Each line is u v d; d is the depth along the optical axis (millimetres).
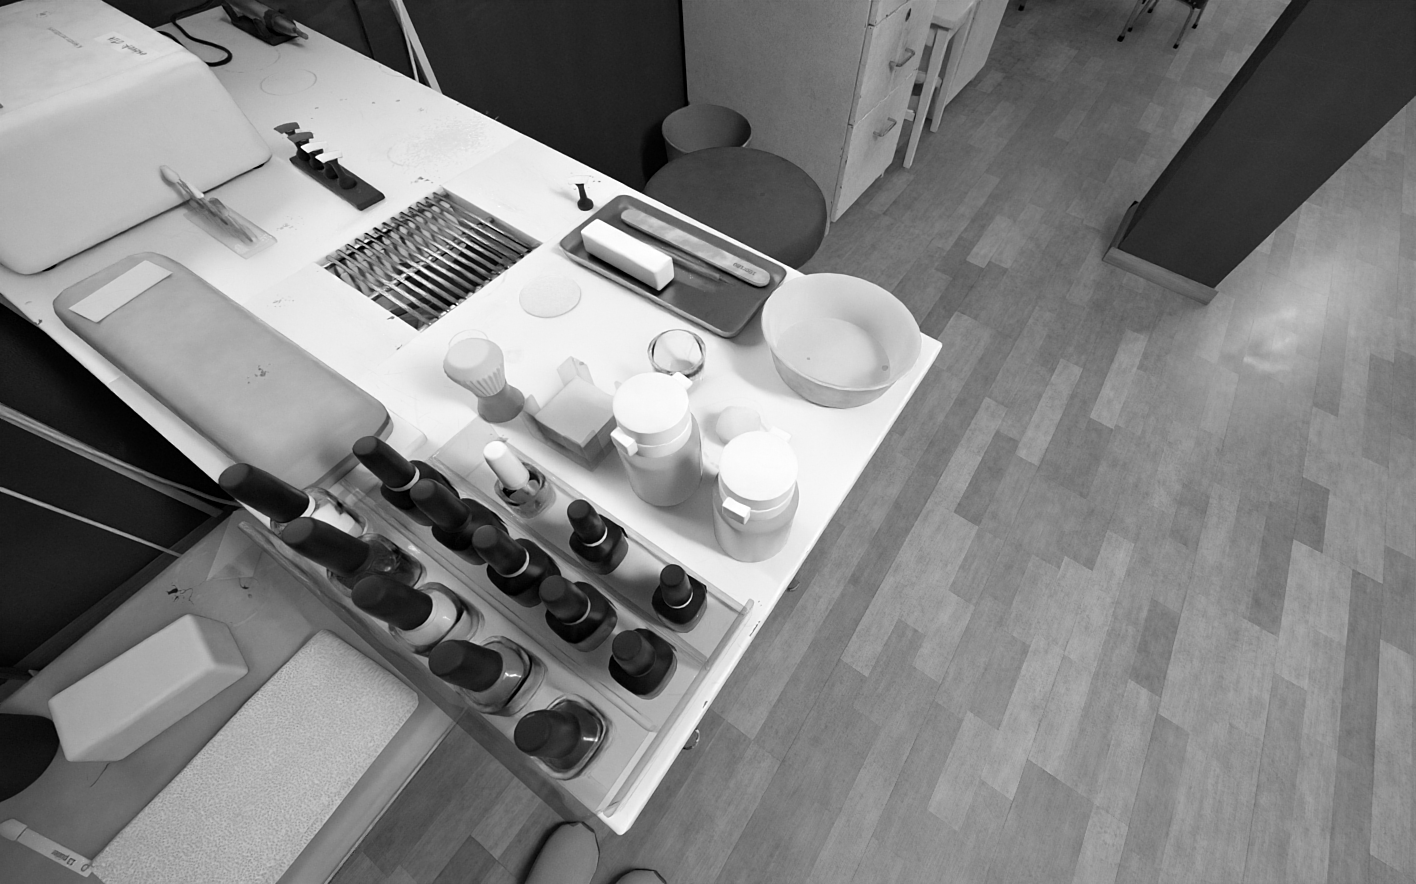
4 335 748
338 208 546
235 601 612
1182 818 972
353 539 249
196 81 492
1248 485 1335
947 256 1704
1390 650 1146
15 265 459
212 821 494
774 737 1002
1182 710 1064
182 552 1085
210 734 546
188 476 1034
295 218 535
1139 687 1081
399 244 525
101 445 899
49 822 504
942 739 1015
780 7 1297
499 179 583
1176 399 1461
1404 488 1356
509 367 458
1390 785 1017
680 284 515
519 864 888
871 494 1267
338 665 565
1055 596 1166
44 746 517
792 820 939
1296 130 1288
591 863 868
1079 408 1428
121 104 462
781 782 966
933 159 1969
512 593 295
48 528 897
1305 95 1239
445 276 556
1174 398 1463
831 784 969
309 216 538
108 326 387
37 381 798
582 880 852
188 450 403
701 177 929
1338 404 1483
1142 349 1548
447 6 995
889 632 1109
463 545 307
